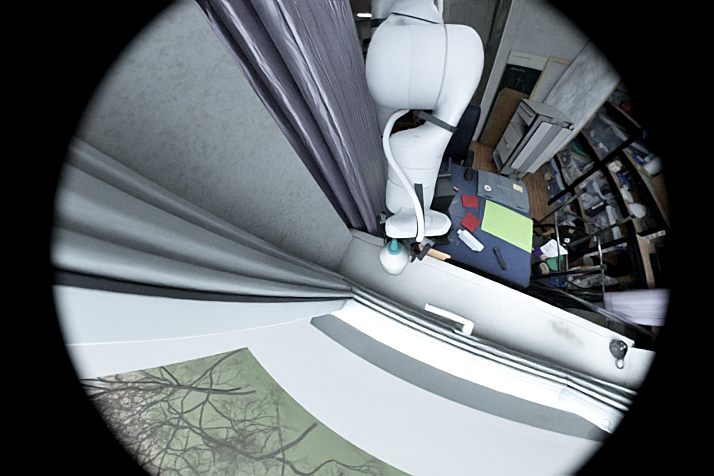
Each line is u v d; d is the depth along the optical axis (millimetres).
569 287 552
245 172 135
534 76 599
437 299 366
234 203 138
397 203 183
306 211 259
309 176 230
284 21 55
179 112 55
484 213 577
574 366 160
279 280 116
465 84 61
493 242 523
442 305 357
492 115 1215
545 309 255
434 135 104
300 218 252
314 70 95
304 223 266
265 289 87
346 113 161
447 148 961
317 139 226
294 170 198
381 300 320
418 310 369
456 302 349
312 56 84
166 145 58
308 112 184
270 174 166
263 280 94
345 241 460
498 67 734
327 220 331
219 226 93
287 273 124
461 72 55
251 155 132
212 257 60
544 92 667
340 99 141
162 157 59
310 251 315
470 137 780
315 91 129
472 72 53
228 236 102
